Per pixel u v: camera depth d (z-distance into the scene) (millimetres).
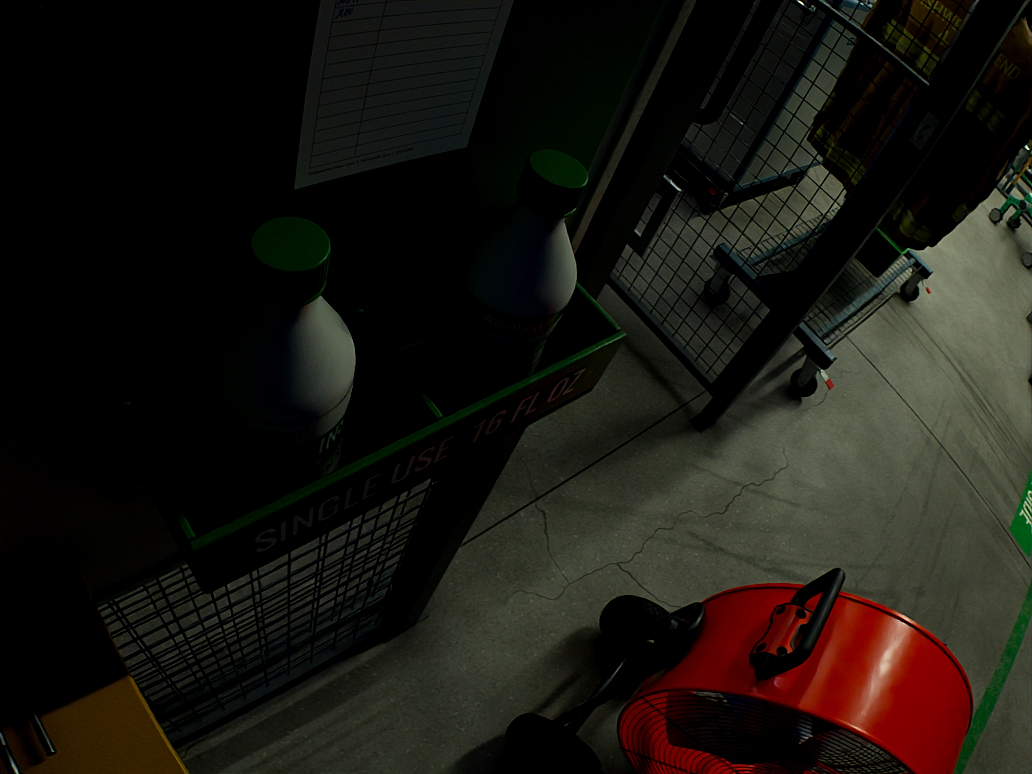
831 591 880
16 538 347
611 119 427
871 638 896
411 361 471
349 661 1365
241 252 311
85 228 237
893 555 1967
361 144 309
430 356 450
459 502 959
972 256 3594
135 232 258
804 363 2193
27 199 213
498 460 886
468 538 1623
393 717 1319
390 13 258
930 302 3009
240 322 288
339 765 1222
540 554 1650
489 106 345
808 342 2153
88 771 324
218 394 304
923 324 2855
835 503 2025
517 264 370
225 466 352
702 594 1704
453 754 1304
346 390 321
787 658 828
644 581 1683
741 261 2276
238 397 293
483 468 875
